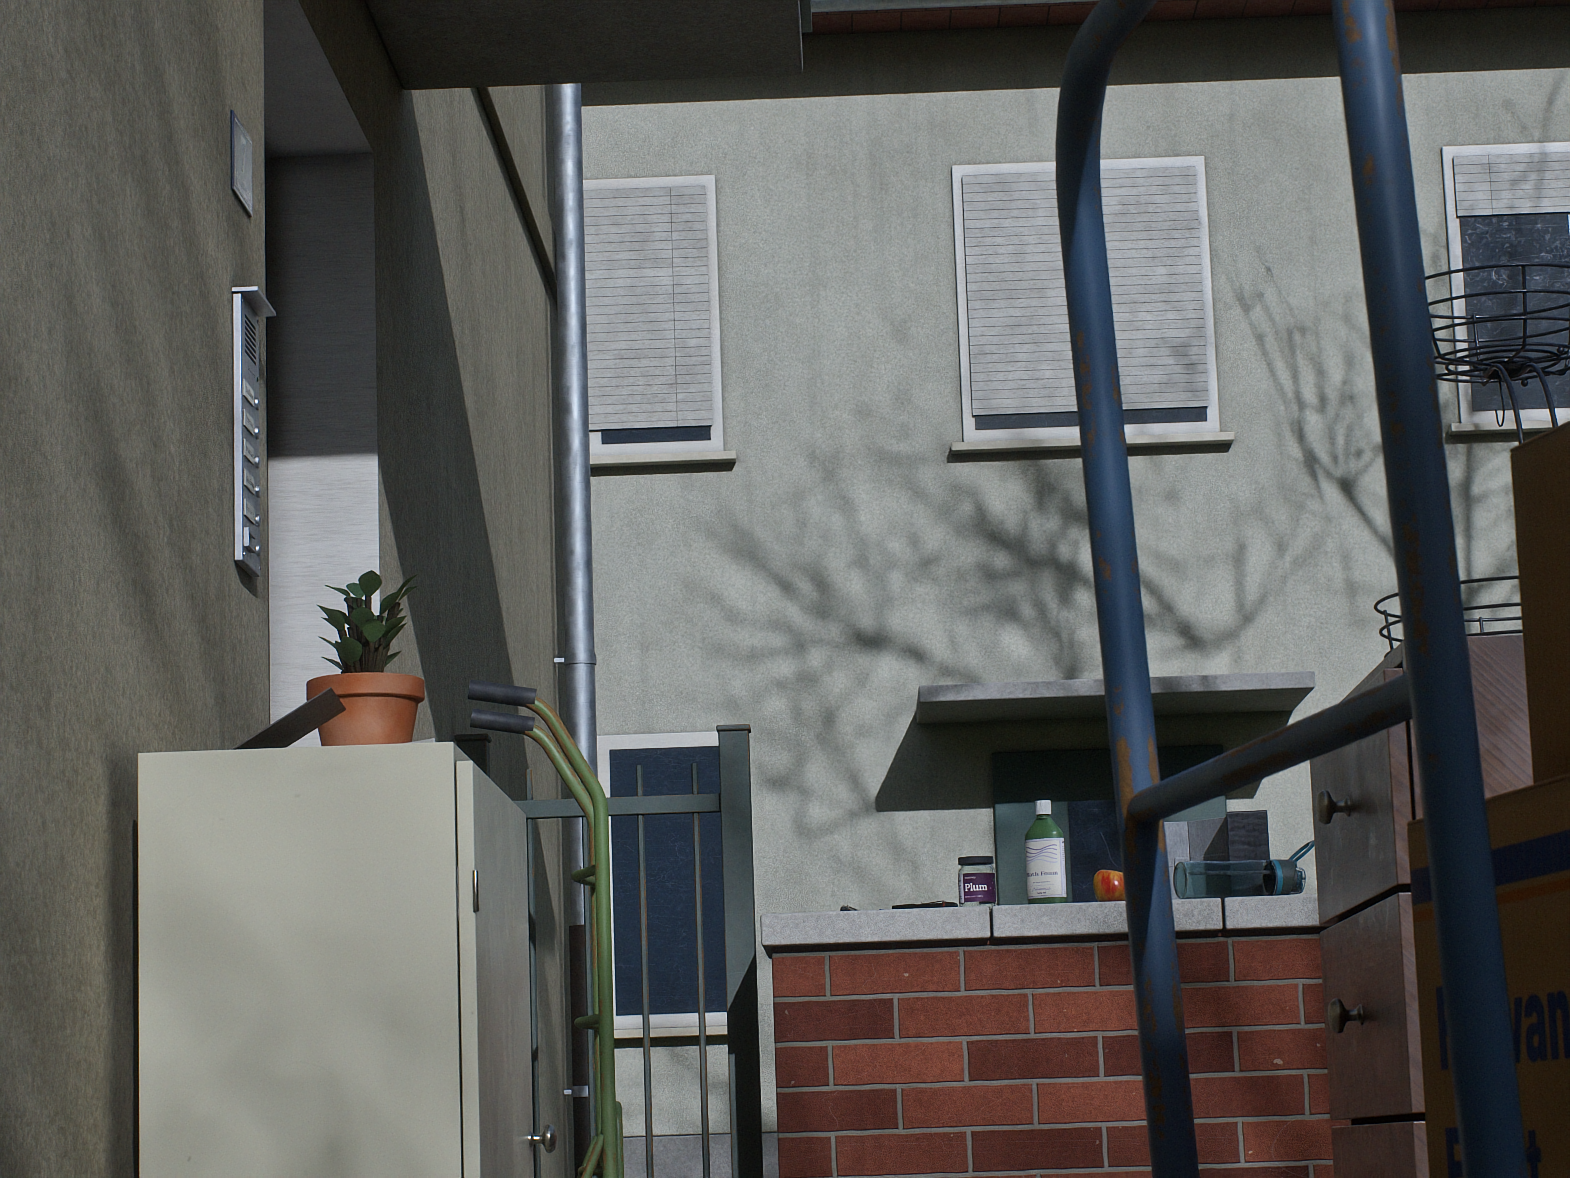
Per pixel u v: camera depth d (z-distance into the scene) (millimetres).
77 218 3591
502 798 3936
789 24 6062
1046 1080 6287
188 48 4249
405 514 6182
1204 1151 6258
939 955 6330
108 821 3633
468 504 7222
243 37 4653
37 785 3323
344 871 3625
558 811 6743
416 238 6495
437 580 6627
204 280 4301
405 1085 3585
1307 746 1640
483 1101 3624
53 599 3419
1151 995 1952
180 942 3617
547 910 8694
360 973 3606
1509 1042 1443
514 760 7995
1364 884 3313
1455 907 1448
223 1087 3590
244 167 4600
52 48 3503
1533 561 1870
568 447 9224
